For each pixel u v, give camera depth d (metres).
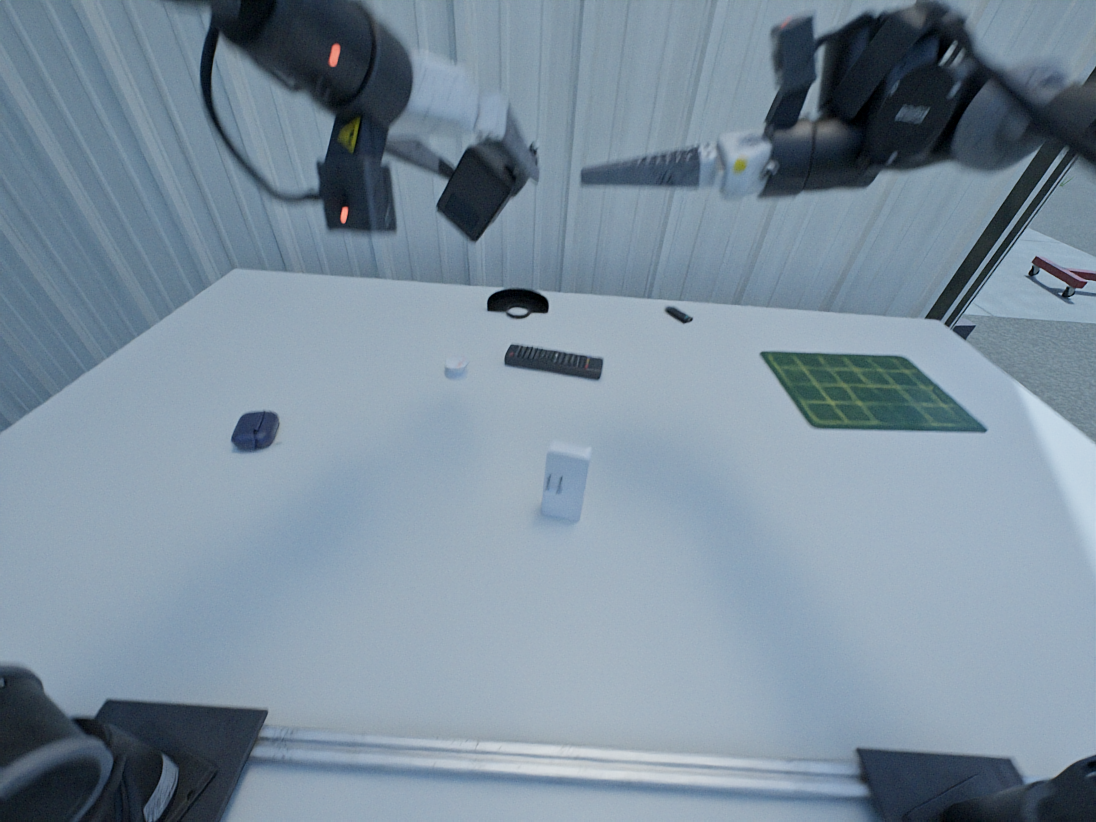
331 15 0.219
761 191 0.388
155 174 0.978
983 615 0.478
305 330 0.824
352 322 0.855
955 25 0.295
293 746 0.344
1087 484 0.639
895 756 0.355
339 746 0.346
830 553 0.526
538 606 0.457
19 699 0.234
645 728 0.382
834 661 0.433
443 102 0.280
